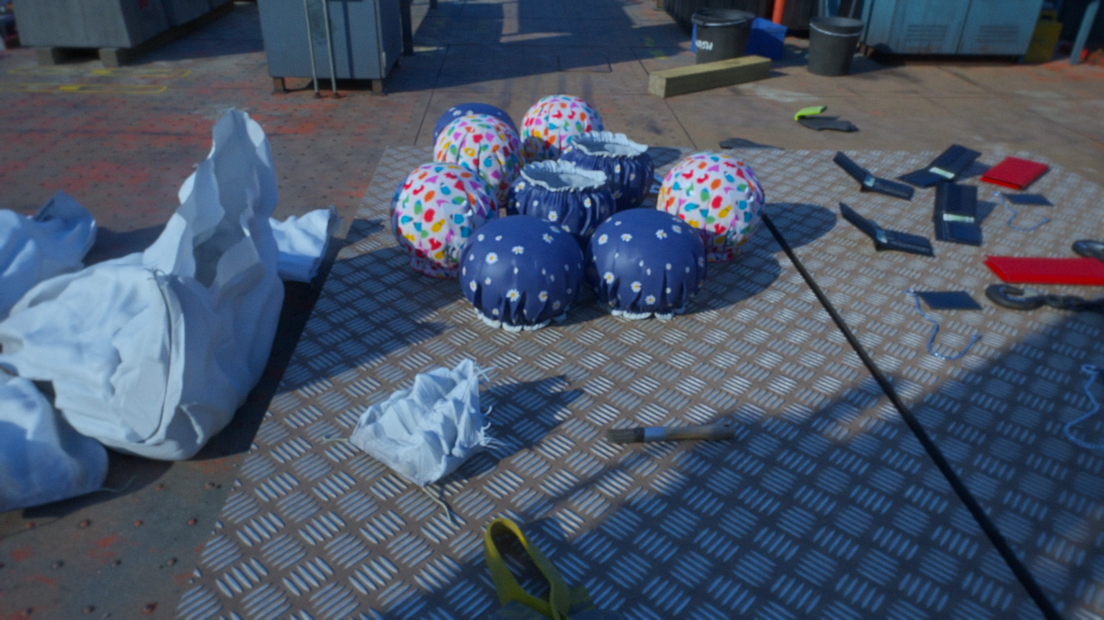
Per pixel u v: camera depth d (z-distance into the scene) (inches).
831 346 55.61
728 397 49.91
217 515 46.90
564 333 56.29
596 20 202.58
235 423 54.56
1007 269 65.26
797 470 43.97
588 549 38.49
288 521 39.67
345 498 41.18
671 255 55.40
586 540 39.00
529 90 137.72
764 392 50.49
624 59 161.97
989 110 132.59
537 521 40.05
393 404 43.76
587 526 39.83
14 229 66.44
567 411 48.21
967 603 36.26
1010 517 41.20
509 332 56.23
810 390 50.81
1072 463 45.14
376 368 51.82
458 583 36.49
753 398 49.88
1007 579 37.57
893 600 36.29
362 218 73.61
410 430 43.96
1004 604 36.28
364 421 44.50
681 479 43.08
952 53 158.95
